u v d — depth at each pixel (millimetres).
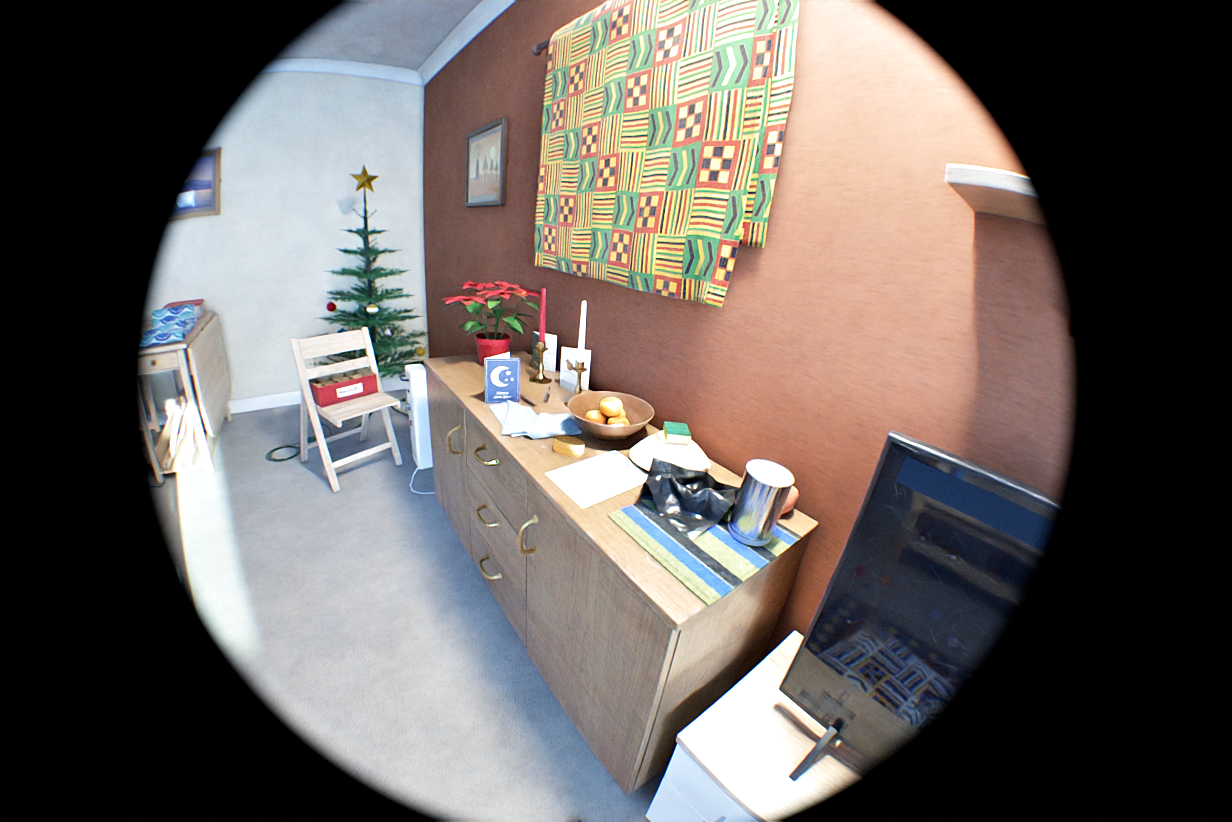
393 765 898
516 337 1934
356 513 1849
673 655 634
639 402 1189
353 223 2720
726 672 850
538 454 999
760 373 920
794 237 808
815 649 638
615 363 1346
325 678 1096
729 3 723
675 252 955
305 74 2195
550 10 1349
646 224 1013
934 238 609
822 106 710
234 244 2312
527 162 1624
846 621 589
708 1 760
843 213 722
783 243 829
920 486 489
